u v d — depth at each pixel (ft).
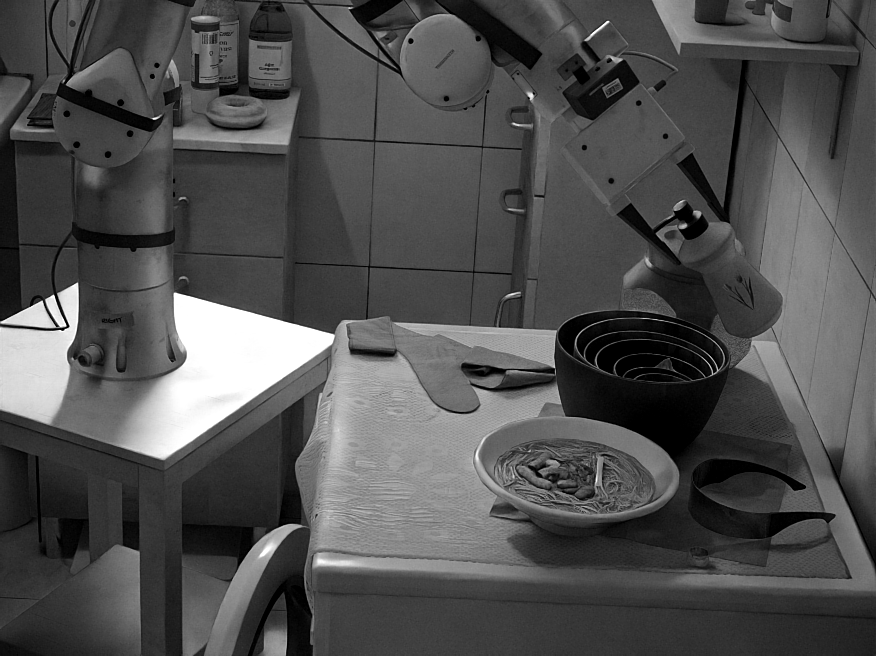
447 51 6.339
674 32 7.223
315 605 5.649
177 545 7.239
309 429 8.280
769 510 6.073
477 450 5.910
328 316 11.240
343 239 11.029
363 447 6.331
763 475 6.299
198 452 7.230
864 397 6.762
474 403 6.700
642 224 6.450
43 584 10.512
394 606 5.645
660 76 9.350
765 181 8.778
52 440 7.240
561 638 5.696
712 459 6.138
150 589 7.266
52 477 10.450
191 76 9.937
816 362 7.545
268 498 10.513
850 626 5.682
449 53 6.339
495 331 7.353
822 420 7.391
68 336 8.000
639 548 5.799
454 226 10.997
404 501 6.001
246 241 9.854
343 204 10.936
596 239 9.720
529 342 7.263
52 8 7.159
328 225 10.991
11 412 7.289
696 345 6.541
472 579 5.601
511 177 10.871
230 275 9.936
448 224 10.992
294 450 11.626
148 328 7.613
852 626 5.682
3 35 10.499
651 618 5.667
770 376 7.098
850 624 5.679
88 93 6.914
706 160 9.539
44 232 9.827
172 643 7.390
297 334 8.163
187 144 9.577
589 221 9.678
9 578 10.551
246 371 7.770
